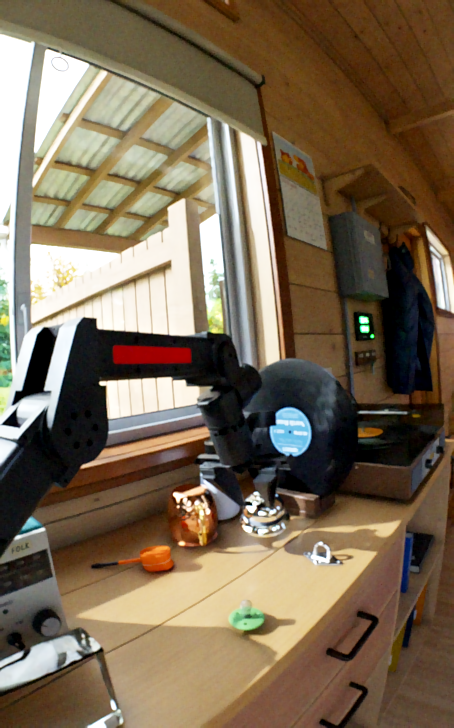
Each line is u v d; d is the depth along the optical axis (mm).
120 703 251
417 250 2780
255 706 293
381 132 2297
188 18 917
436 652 902
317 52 1648
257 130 1049
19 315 658
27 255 678
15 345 657
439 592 1227
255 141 1092
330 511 663
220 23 1034
